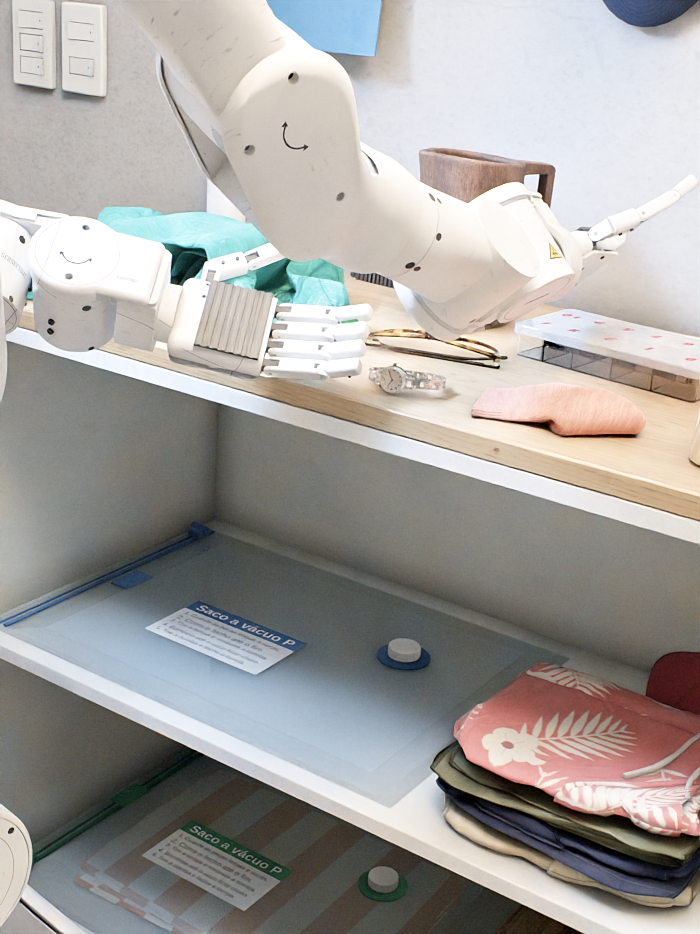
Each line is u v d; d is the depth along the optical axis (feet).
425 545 5.738
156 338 3.855
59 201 6.546
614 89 4.815
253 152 2.734
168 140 6.055
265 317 3.875
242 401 4.109
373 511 5.851
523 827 4.050
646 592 5.191
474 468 3.690
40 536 5.447
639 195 4.864
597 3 4.770
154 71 5.999
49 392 5.281
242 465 6.220
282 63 2.663
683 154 4.734
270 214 2.859
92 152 6.339
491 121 5.123
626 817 3.950
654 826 3.817
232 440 6.215
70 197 6.497
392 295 5.106
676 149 4.743
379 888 5.534
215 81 2.671
